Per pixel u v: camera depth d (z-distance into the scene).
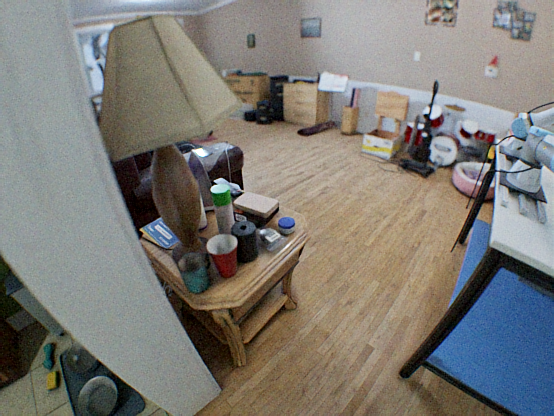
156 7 4.437
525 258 0.425
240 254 0.783
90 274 0.369
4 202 0.234
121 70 0.419
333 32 3.558
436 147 2.809
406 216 1.968
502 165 0.807
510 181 0.664
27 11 0.171
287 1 3.808
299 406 0.873
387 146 2.964
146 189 1.257
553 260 0.394
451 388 0.843
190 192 0.677
